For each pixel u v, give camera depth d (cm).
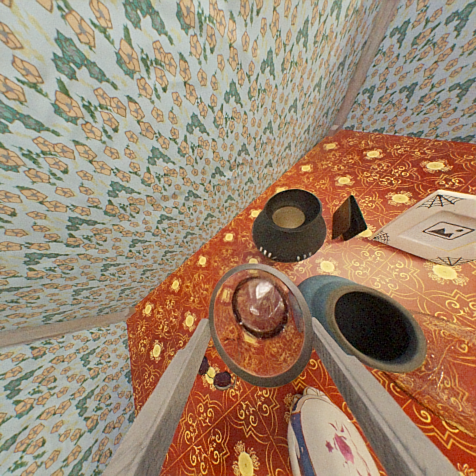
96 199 20.7
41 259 21.5
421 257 26.8
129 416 32.0
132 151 19.5
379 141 42.2
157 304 45.3
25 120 13.0
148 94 16.8
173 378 7.9
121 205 23.4
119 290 37.9
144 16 13.2
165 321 41.3
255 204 49.4
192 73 17.9
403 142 39.1
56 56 12.0
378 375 22.3
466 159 31.5
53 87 12.8
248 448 23.9
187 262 48.9
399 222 25.7
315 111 38.3
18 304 23.9
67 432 24.6
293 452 16.6
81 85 13.6
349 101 42.2
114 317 42.6
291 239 21.1
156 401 6.9
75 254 24.2
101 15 12.0
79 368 31.1
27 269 21.2
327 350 8.6
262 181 45.6
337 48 29.0
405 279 26.2
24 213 17.0
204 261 46.2
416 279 25.7
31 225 18.2
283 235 21.4
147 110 17.7
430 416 19.1
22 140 13.6
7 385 23.3
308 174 46.7
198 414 28.5
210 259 45.7
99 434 27.1
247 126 28.2
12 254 18.9
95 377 32.1
